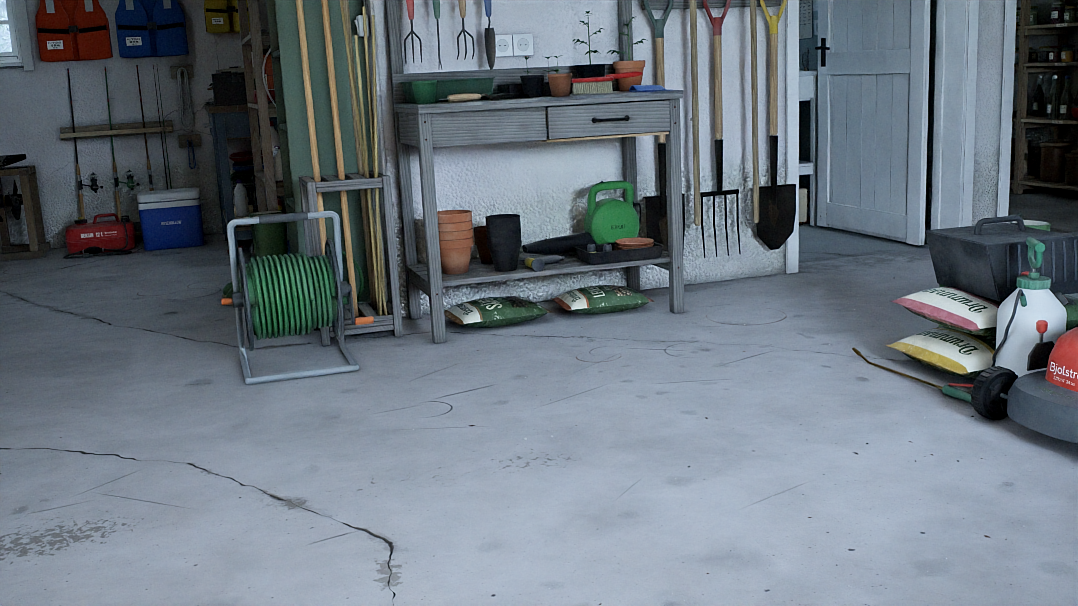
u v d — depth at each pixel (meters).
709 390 3.145
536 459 2.655
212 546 2.236
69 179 6.738
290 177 4.629
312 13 4.118
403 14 4.068
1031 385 2.601
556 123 3.828
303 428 2.980
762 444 2.680
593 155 4.420
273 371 3.589
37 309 4.840
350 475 2.607
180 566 2.148
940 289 3.217
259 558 2.169
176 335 4.185
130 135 6.755
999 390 2.737
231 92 5.615
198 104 6.892
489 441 2.802
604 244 4.178
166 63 6.782
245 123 5.674
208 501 2.483
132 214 6.894
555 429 2.871
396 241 4.232
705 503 2.337
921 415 2.831
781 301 4.260
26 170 6.288
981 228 3.227
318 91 4.182
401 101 4.054
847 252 5.259
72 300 5.010
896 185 5.409
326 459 2.725
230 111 5.618
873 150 5.548
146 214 6.411
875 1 5.382
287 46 4.113
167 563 2.164
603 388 3.217
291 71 4.136
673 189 4.031
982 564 1.989
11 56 6.636
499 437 2.830
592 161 4.423
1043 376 2.650
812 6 6.151
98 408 3.260
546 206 4.403
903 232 5.378
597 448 2.710
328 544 2.220
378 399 3.219
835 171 5.882
